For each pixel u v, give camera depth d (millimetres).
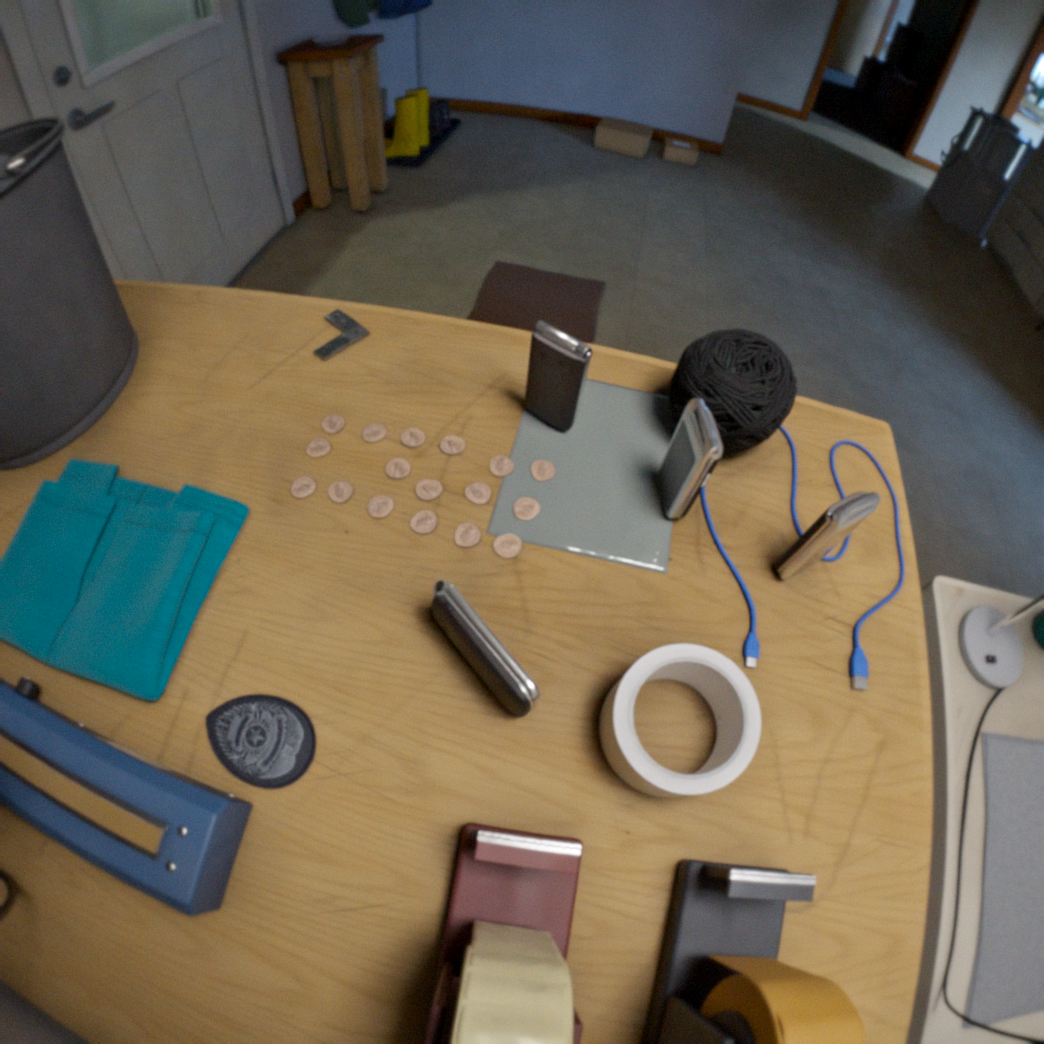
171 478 454
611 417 522
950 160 2891
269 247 2141
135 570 388
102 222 1251
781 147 3295
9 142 360
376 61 1880
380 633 397
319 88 1964
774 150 3233
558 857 267
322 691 370
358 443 487
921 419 1865
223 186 1723
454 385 531
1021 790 471
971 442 1833
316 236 2192
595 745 365
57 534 397
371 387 524
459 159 2669
